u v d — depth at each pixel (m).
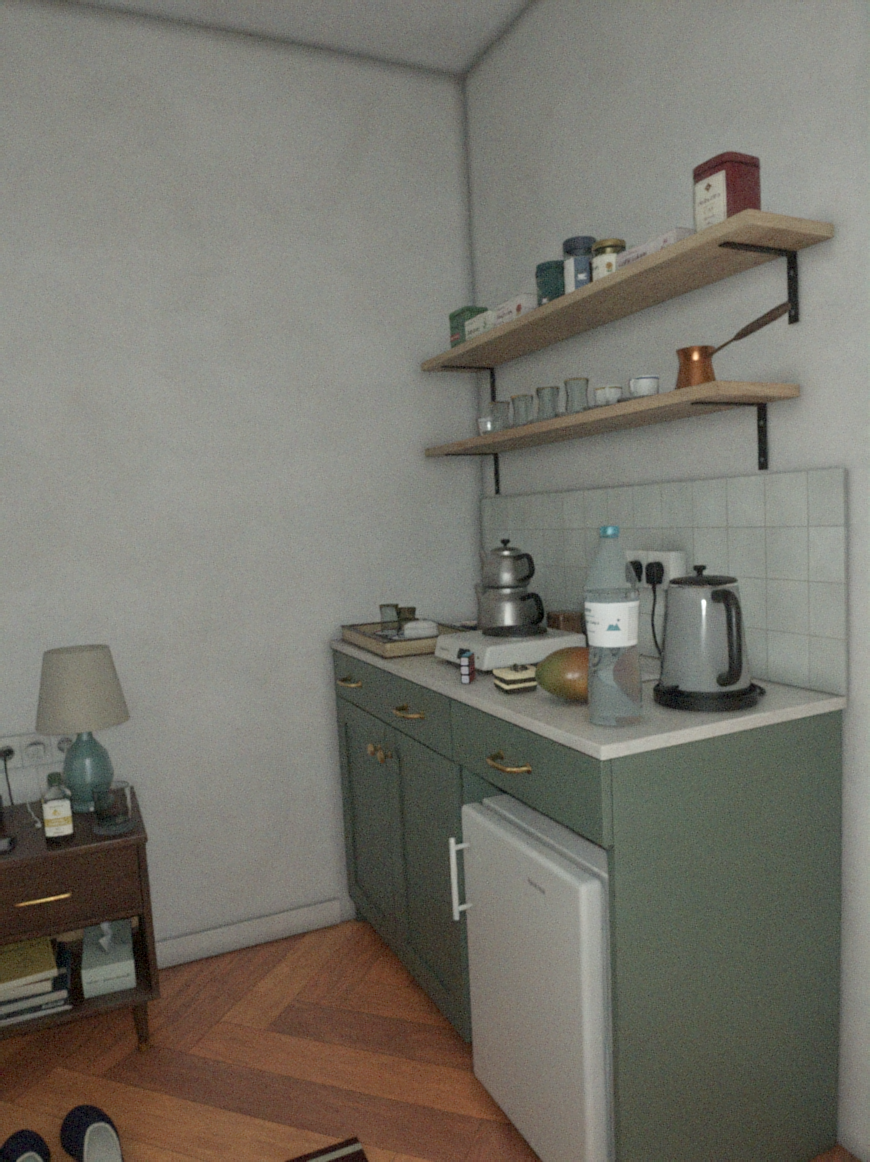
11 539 2.049
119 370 2.135
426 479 2.528
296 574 2.371
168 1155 1.567
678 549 1.780
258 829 2.366
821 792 1.420
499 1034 1.589
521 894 1.461
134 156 2.117
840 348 1.382
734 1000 1.361
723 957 1.343
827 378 1.411
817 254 1.406
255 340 2.281
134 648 2.192
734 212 1.376
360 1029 1.951
